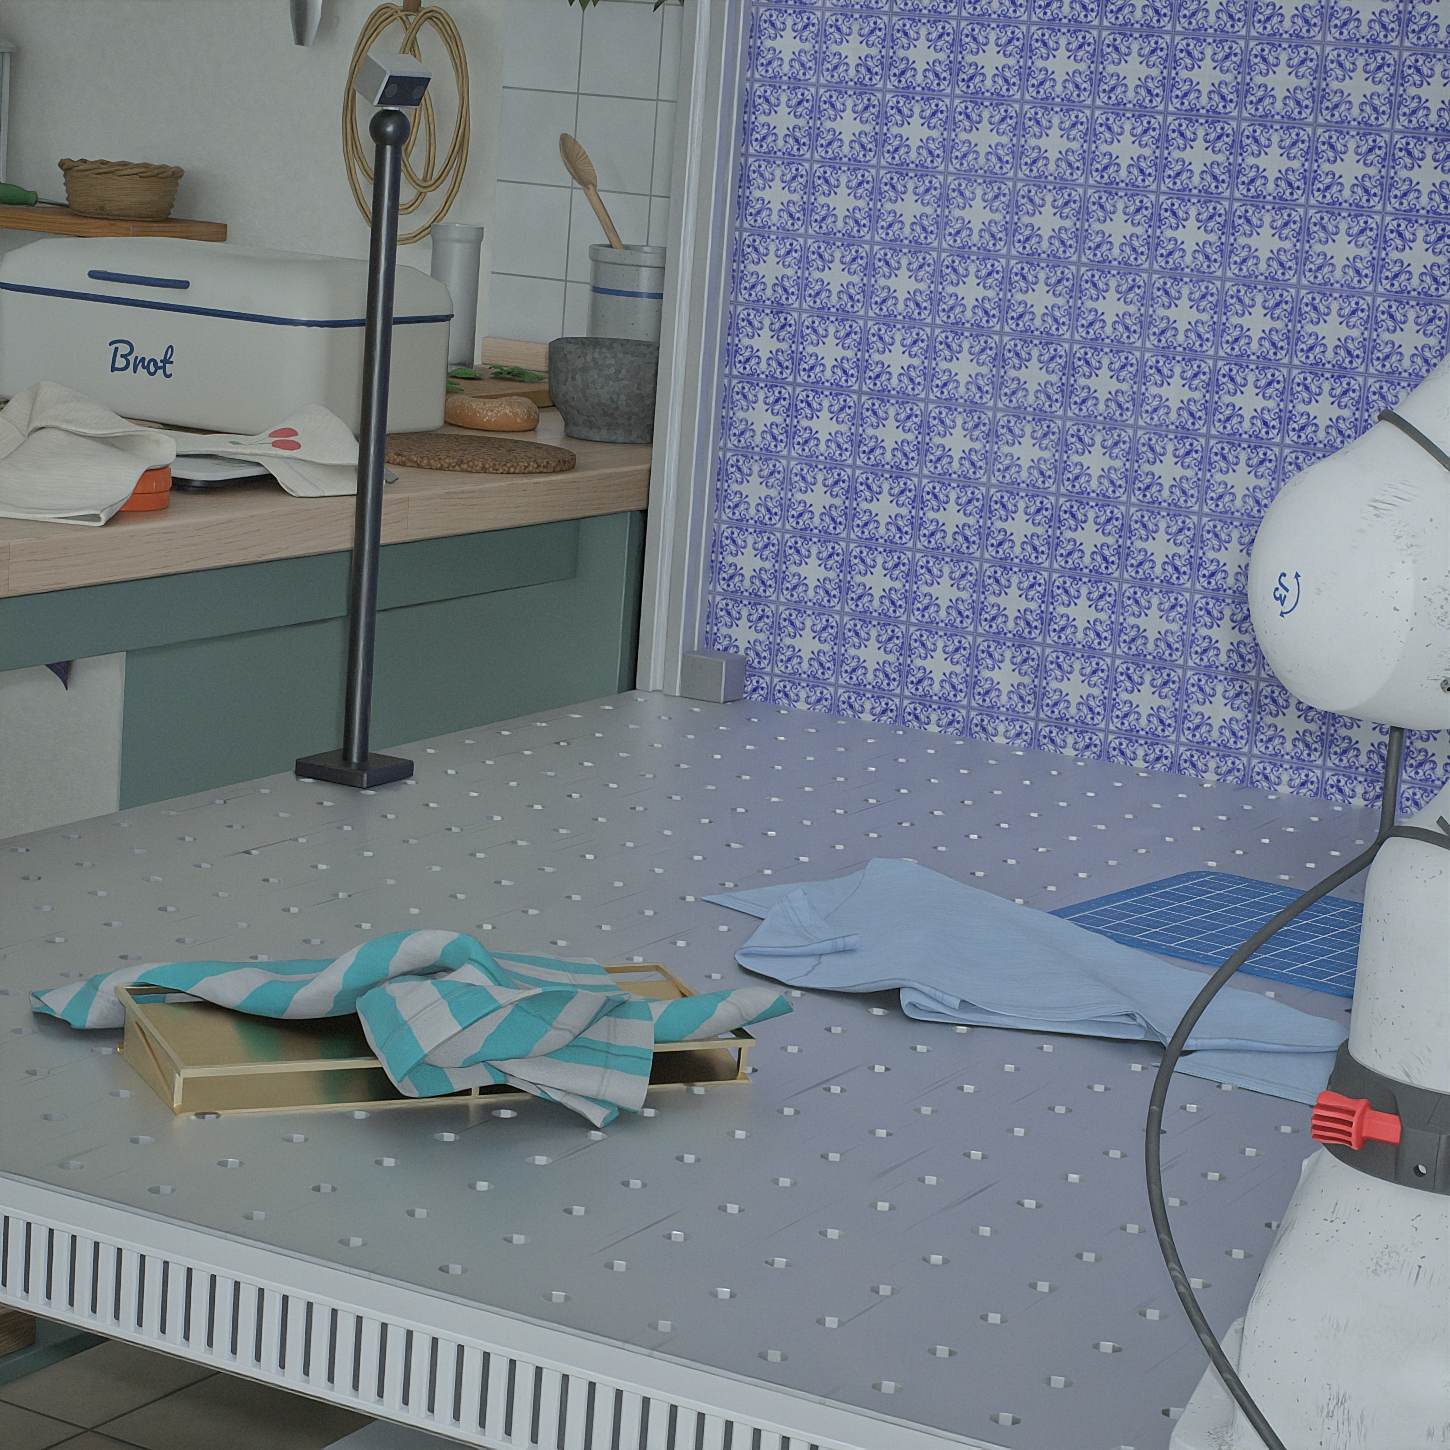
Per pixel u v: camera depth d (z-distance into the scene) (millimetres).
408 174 3891
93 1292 1536
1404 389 2568
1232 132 2606
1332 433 2599
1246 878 2346
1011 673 2750
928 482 2764
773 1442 1372
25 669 4325
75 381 3134
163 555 2545
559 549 3123
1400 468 1303
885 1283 1527
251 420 3044
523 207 3863
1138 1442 1370
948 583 2767
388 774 2449
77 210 4022
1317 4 2563
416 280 3145
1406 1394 1315
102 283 3104
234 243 4081
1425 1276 1336
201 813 2318
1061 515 2712
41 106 4202
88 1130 1653
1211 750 2677
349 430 2845
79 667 4280
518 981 1795
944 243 2731
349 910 2095
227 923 2045
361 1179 1612
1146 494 2676
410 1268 1502
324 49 3983
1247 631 2651
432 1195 1597
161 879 2138
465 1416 1443
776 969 2024
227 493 2713
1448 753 2587
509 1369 1433
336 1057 1754
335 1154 1645
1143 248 2652
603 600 3143
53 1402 3258
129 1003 1759
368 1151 1652
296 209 4030
